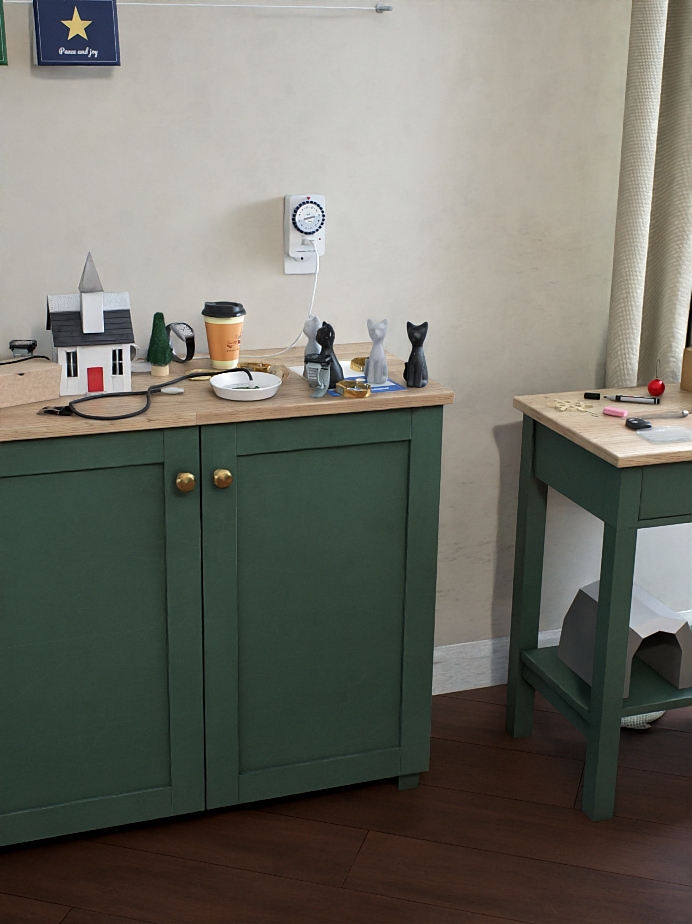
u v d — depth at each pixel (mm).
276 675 2496
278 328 2708
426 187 2727
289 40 2552
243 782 2529
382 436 2419
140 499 2309
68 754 2401
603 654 2504
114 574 2333
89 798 2439
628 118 2692
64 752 2398
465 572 3020
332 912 2325
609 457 2383
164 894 2364
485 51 2687
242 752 2519
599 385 2997
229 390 2332
